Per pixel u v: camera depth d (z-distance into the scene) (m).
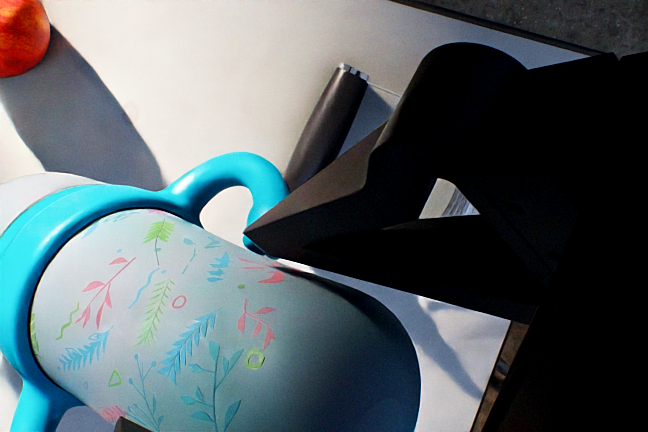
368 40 0.397
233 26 0.382
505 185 0.072
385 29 0.397
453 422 0.515
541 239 0.079
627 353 0.053
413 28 0.399
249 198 0.422
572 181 0.064
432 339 0.484
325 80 0.402
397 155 0.079
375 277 0.123
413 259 0.114
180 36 0.380
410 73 0.409
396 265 0.115
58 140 0.391
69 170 0.398
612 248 0.056
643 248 0.053
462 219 0.115
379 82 0.408
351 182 0.098
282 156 0.415
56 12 0.366
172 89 0.390
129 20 0.373
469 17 0.404
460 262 0.109
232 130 0.404
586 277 0.056
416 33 0.400
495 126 0.077
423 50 0.405
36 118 0.384
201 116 0.398
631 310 0.053
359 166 0.100
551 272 0.086
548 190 0.068
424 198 0.085
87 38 0.373
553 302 0.060
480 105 0.077
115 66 0.381
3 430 0.455
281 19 0.385
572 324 0.054
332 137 0.387
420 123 0.076
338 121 0.384
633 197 0.057
